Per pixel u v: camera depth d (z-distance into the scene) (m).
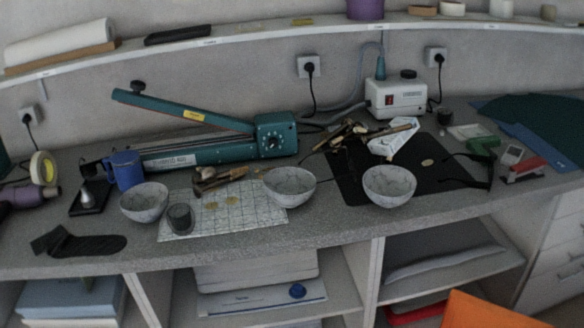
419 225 0.867
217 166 1.127
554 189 0.909
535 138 1.141
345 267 1.254
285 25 1.100
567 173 0.948
